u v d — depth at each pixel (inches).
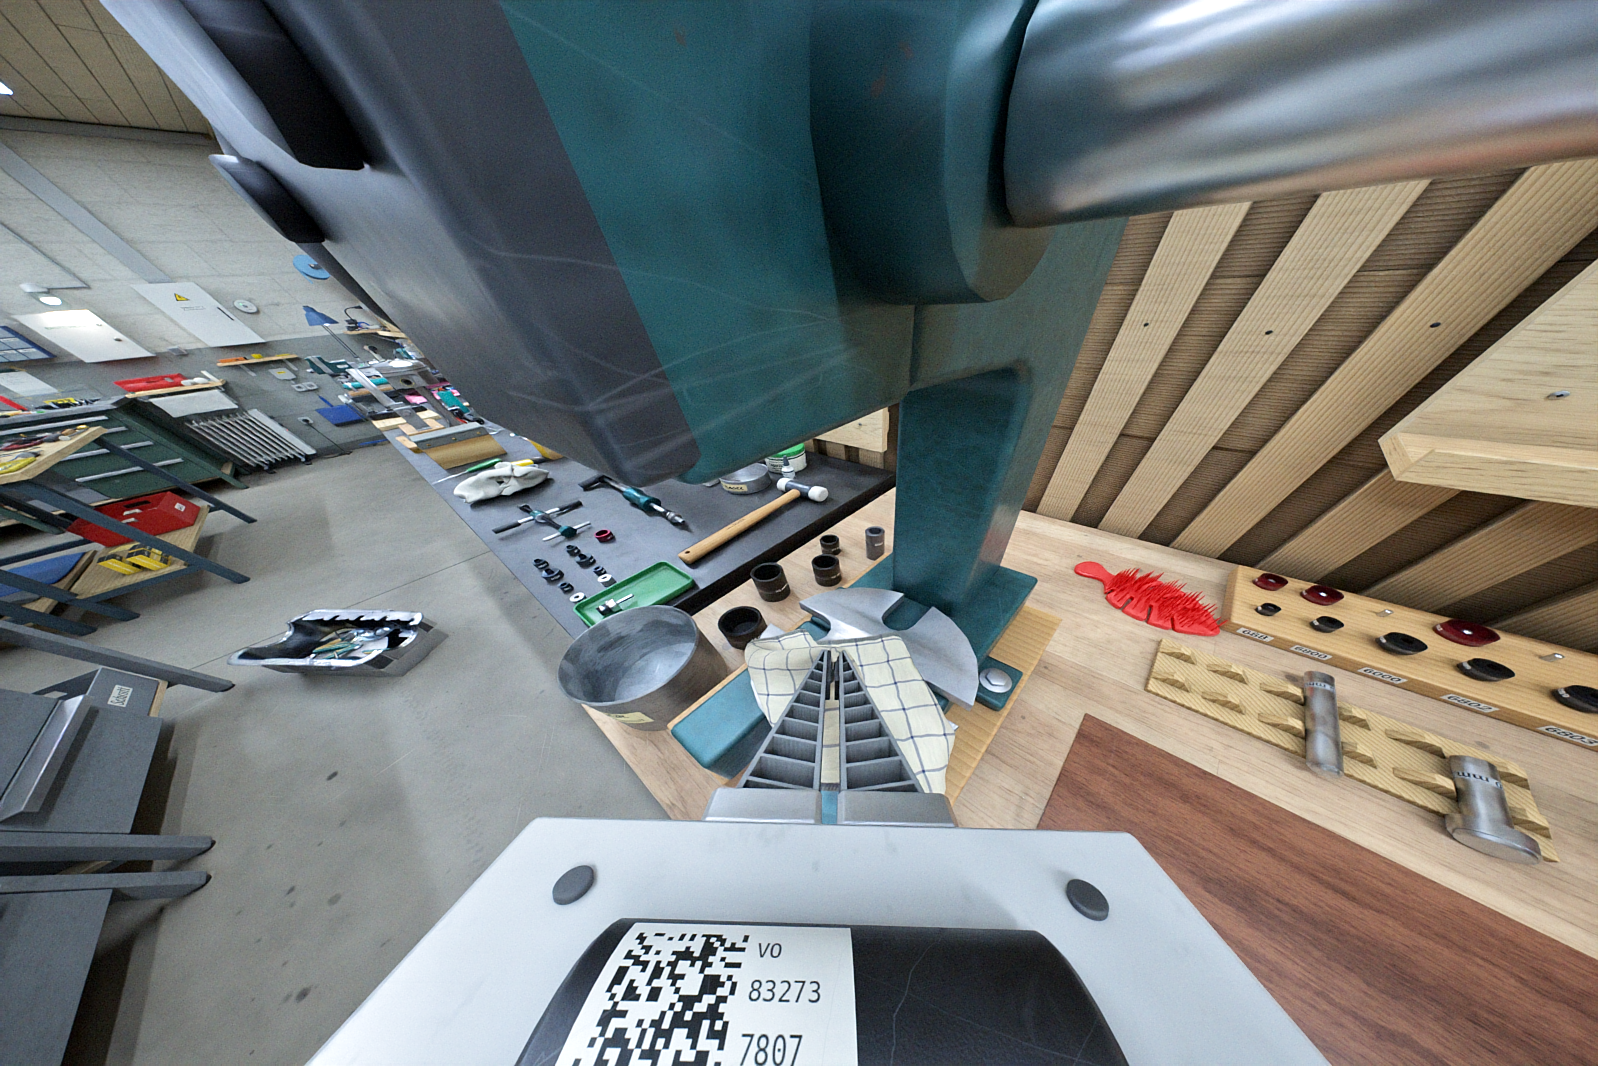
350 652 57.14
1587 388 10.73
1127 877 2.73
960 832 3.07
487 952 2.24
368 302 3.33
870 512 27.64
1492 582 15.37
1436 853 10.53
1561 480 10.04
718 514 27.66
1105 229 4.90
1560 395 11.00
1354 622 15.96
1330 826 11.17
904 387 3.11
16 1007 24.75
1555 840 10.58
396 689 53.89
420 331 2.26
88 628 68.77
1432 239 11.66
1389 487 15.29
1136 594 18.88
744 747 9.73
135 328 111.21
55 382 106.90
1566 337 10.42
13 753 34.09
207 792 43.80
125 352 109.46
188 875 35.83
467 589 71.81
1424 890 9.93
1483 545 14.84
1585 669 13.63
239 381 127.47
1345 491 16.63
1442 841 10.73
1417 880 10.09
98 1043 28.78
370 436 154.69
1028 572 21.15
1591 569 14.09
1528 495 10.52
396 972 2.15
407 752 46.05
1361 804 11.55
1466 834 10.32
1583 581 14.39
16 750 34.38
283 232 1.98
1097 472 22.27
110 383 112.41
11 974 25.54
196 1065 27.58
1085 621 18.05
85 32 66.96
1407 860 10.46
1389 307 12.83
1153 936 2.36
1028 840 3.01
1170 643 16.41
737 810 3.59
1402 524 15.79
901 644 10.42
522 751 45.13
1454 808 11.11
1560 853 10.35
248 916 34.33
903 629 11.71
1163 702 14.57
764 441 2.28
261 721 51.13
